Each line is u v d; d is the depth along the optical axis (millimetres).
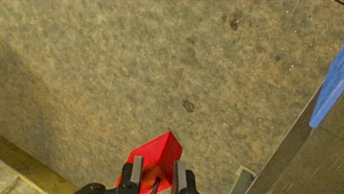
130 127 2102
